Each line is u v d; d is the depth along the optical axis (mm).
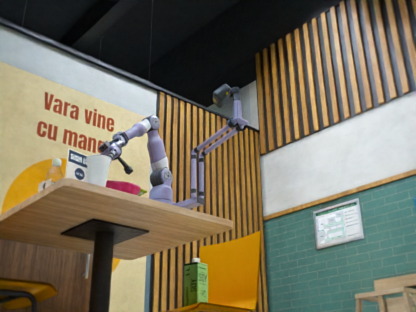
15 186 3364
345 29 4757
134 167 4074
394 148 4076
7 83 3562
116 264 3685
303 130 4851
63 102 3821
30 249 2202
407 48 4229
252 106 5505
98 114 4002
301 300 4344
